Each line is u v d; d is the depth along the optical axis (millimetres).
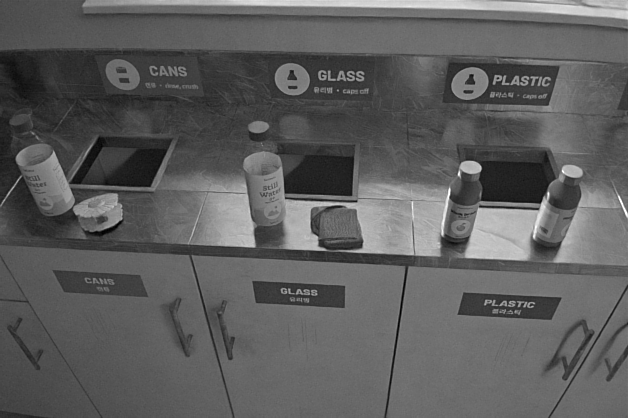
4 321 1224
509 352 1131
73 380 1388
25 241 1000
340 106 1280
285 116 1256
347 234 955
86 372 1351
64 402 1487
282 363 1240
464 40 1158
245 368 1269
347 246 949
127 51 1228
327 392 1314
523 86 1202
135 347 1246
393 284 1011
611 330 1053
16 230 1000
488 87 1212
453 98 1239
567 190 861
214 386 1341
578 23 1058
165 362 1281
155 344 1229
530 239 957
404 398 1302
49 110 1296
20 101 1331
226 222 1005
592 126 1202
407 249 946
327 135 1198
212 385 1339
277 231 985
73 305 1150
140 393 1402
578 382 1193
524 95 1217
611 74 1160
